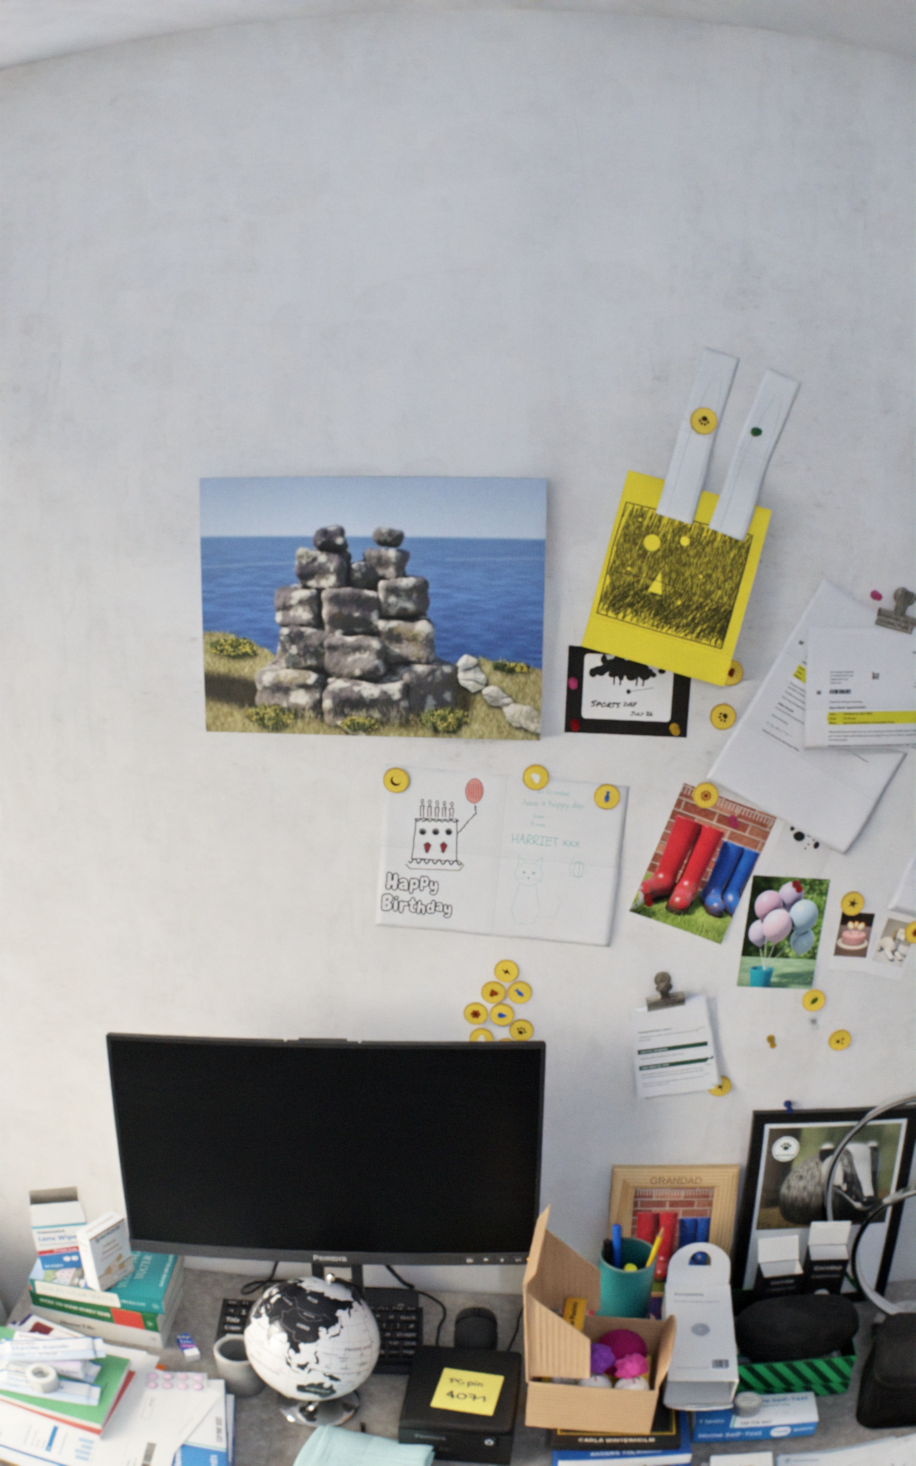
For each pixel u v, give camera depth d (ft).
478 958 4.958
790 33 3.908
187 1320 5.009
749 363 4.287
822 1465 3.877
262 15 3.964
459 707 4.637
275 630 4.612
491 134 4.132
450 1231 4.740
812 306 4.210
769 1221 5.064
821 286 4.187
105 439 4.526
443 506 4.449
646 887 4.828
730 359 4.289
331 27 4.044
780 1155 5.036
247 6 3.828
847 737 4.579
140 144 4.212
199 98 4.150
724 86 4.006
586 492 4.457
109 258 4.341
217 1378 4.621
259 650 4.636
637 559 4.456
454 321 4.329
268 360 4.411
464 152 4.158
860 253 4.138
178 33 4.072
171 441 4.513
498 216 4.215
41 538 4.643
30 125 4.200
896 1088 4.991
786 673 4.558
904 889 4.738
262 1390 4.569
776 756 4.641
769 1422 4.133
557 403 4.381
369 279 4.309
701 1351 4.327
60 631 4.735
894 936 4.809
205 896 4.977
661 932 4.873
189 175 4.238
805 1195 5.043
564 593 4.558
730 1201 5.093
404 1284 5.222
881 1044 4.940
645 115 4.067
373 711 4.665
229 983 5.072
